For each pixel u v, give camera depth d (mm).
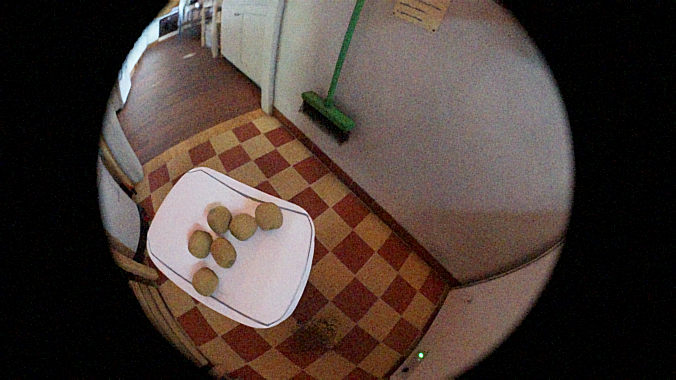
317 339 468
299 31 623
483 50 264
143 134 724
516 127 291
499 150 356
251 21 863
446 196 551
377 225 835
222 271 232
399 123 559
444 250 655
